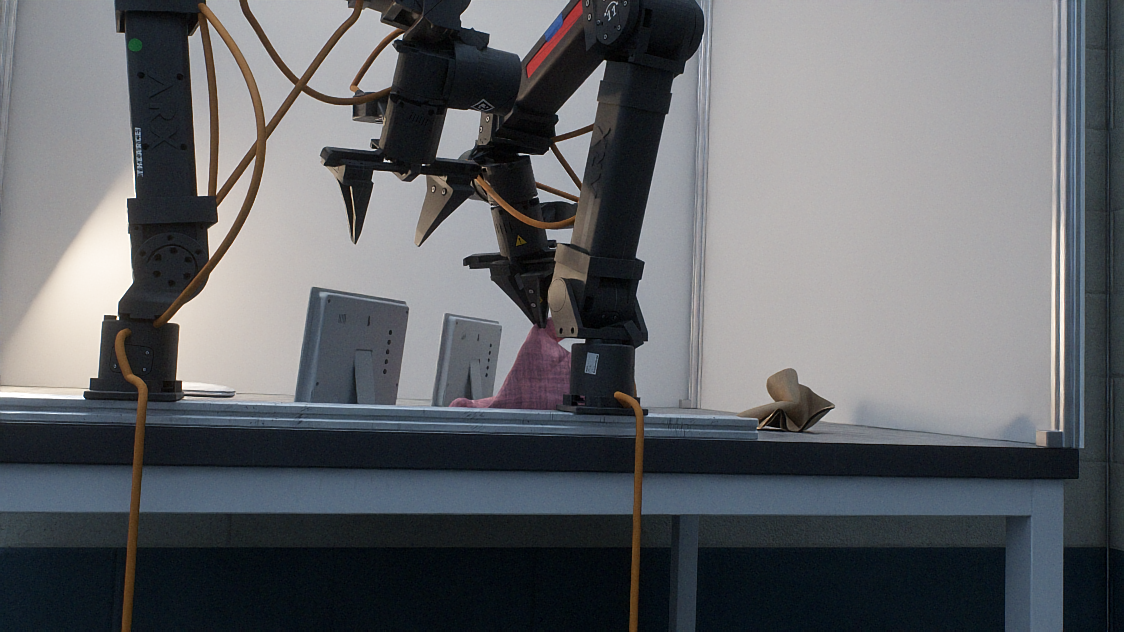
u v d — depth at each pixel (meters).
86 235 1.732
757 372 1.760
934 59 1.318
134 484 0.768
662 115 0.930
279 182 1.822
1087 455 2.405
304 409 0.851
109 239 1.742
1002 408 1.156
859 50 1.498
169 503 0.817
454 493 0.878
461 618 2.035
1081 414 1.043
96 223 1.738
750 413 1.172
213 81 0.844
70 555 1.873
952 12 1.287
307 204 1.833
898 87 1.394
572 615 2.088
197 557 1.924
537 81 1.050
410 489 0.868
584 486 0.909
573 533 2.100
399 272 1.870
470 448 0.874
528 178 1.125
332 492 0.851
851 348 1.472
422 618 2.017
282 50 1.837
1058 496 1.042
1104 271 2.448
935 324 1.284
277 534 1.961
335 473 0.852
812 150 1.617
